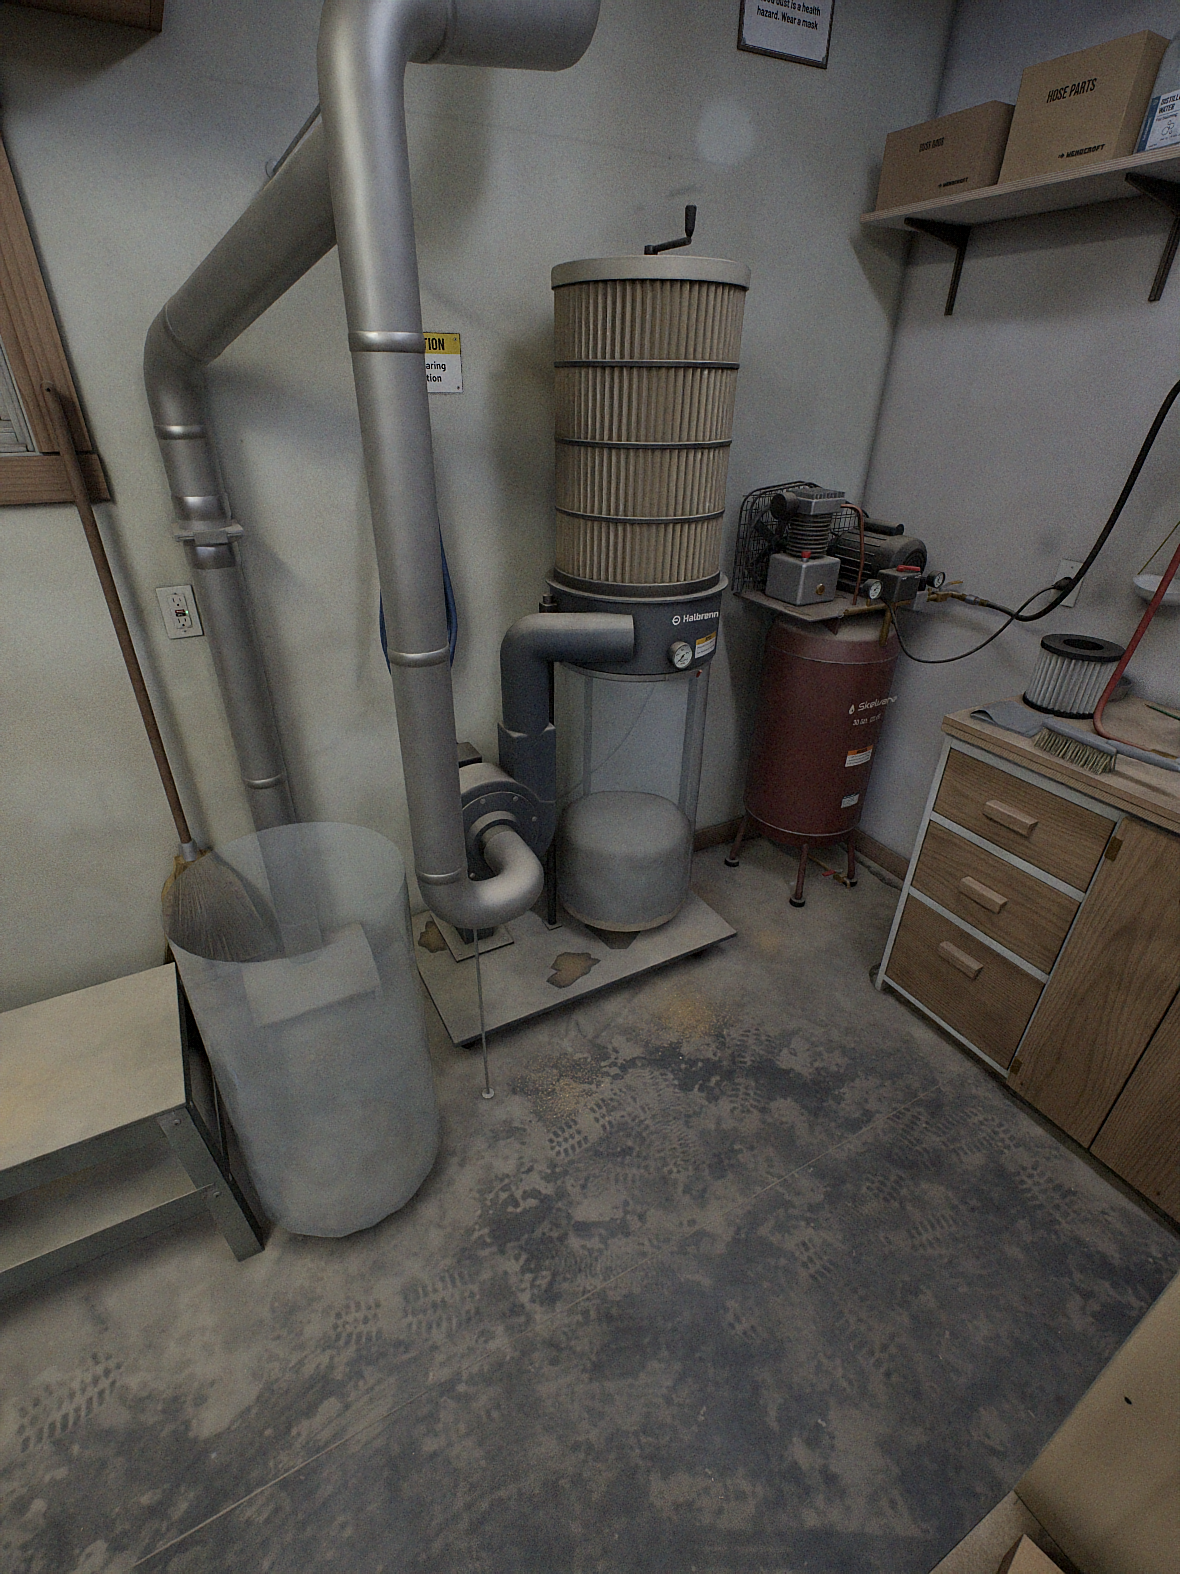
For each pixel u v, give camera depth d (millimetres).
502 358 1706
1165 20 1517
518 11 1023
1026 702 1789
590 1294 1443
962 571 2186
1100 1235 1553
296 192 955
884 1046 1990
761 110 1741
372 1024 2040
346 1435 1247
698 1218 1576
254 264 1066
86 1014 1478
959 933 1869
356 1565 1110
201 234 1360
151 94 1251
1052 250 1791
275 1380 1314
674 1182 1646
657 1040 2000
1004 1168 1683
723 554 2262
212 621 1559
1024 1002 1749
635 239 1732
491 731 2139
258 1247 1499
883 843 2700
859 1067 1928
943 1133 1761
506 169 1546
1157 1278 1479
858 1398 1299
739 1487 1193
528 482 1866
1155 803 1374
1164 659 1778
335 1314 1408
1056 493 1908
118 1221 1328
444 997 1964
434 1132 1749
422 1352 1354
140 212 1308
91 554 1493
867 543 2170
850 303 2089
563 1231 1549
